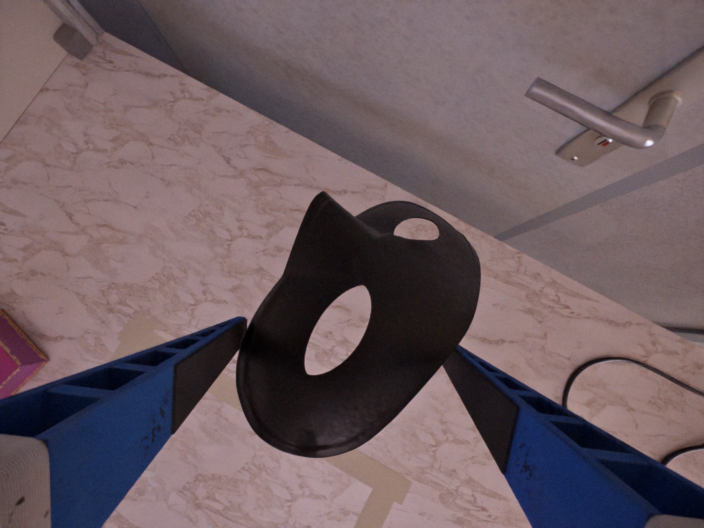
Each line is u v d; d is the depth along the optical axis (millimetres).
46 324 403
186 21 517
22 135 437
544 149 382
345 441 116
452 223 421
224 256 415
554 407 82
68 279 411
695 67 230
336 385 117
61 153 434
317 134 655
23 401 57
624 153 332
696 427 387
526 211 526
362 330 402
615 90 278
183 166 431
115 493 63
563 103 254
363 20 343
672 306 620
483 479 379
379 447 384
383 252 128
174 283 410
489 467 381
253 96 643
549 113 333
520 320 404
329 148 688
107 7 663
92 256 415
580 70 278
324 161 432
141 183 428
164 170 430
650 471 60
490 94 348
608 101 290
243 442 385
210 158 433
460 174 524
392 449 384
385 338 119
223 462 382
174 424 83
